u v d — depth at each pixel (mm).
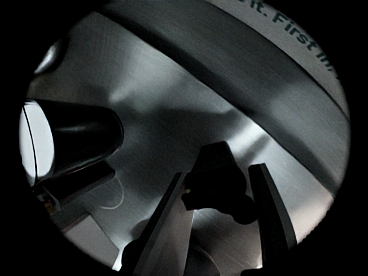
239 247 159
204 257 136
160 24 99
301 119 76
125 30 151
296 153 173
